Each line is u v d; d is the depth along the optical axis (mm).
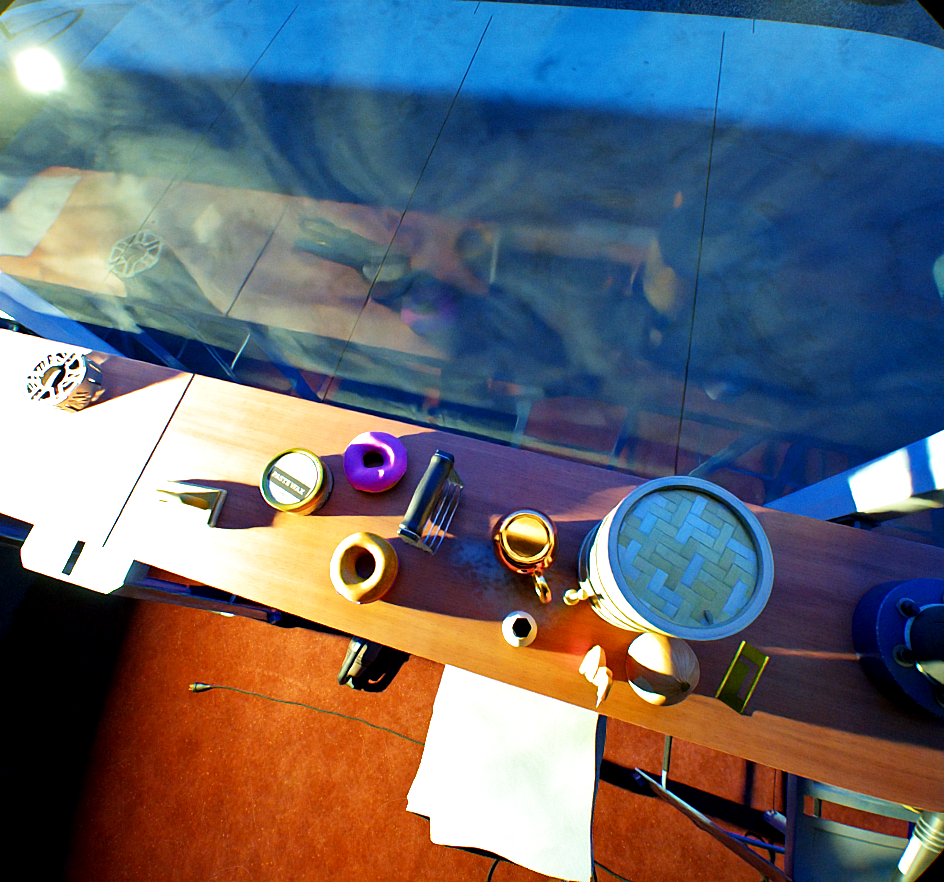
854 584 617
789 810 784
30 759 1579
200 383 830
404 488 723
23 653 1720
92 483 773
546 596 568
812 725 562
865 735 553
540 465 718
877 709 562
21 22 3709
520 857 697
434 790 738
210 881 1408
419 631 643
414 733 1517
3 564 1863
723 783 1394
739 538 459
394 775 1477
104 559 1047
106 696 1639
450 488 717
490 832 710
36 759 1577
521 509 597
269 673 1624
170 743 1564
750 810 1363
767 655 595
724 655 599
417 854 1393
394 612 655
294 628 1675
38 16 3697
